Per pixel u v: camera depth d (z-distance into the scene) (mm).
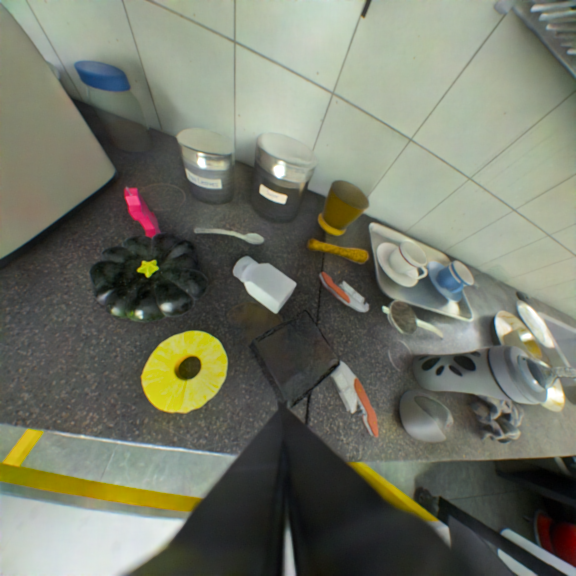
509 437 302
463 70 239
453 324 405
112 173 260
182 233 275
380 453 219
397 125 315
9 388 138
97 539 156
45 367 153
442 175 376
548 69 220
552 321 656
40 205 183
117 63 287
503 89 247
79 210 226
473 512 916
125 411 160
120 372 172
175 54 271
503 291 612
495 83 243
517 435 270
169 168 333
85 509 162
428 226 503
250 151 402
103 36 258
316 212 424
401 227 525
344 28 227
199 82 301
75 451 570
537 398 167
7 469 173
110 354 176
